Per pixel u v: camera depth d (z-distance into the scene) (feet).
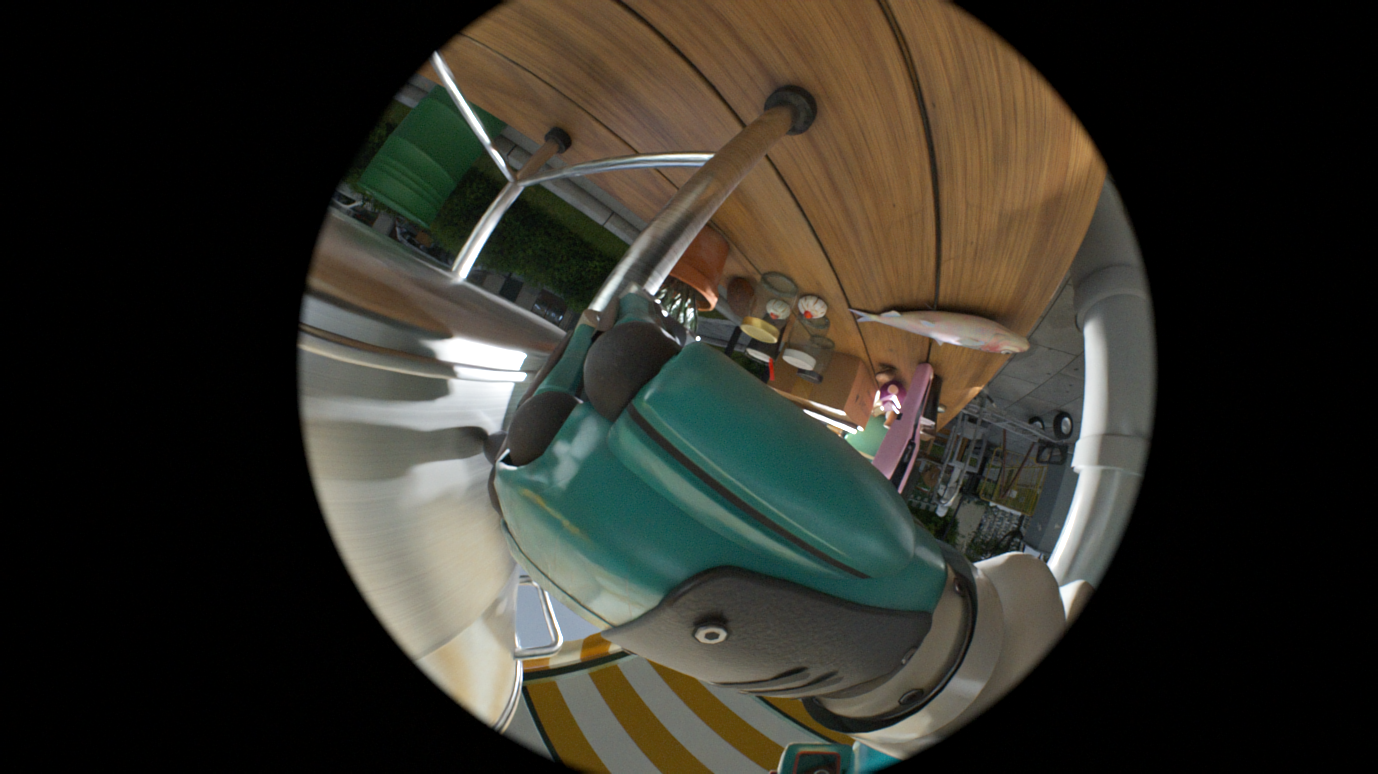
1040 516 3.986
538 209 5.847
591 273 7.713
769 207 0.712
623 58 0.278
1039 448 3.961
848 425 1.958
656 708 1.313
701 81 0.335
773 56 0.240
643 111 0.448
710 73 0.309
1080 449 0.286
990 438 8.594
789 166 0.519
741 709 1.525
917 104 0.215
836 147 0.403
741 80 0.313
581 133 0.555
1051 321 1.945
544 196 4.917
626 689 1.496
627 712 1.116
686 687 1.823
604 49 0.246
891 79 0.196
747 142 0.286
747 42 0.221
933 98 0.185
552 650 0.323
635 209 1.001
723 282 1.487
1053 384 2.820
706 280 0.926
